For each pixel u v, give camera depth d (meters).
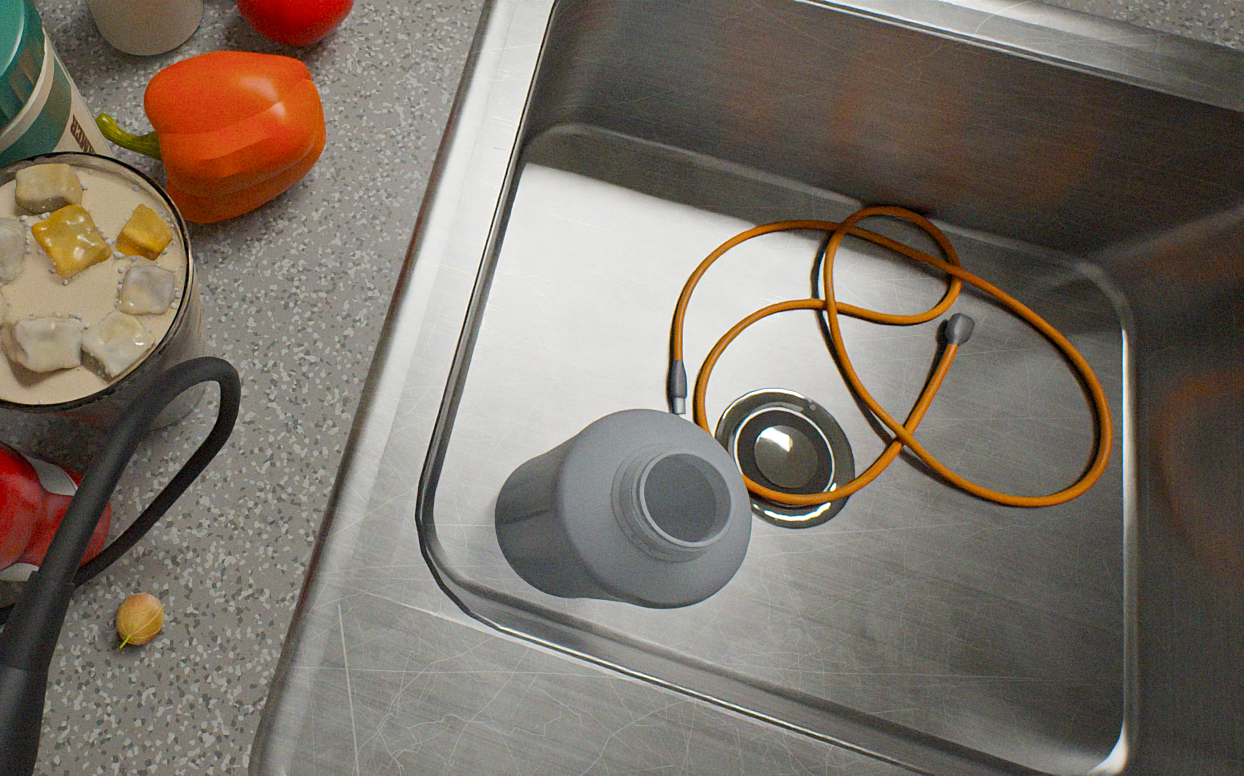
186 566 0.385
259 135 0.386
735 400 0.581
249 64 0.391
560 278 0.612
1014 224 0.606
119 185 0.294
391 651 0.370
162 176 0.452
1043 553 0.548
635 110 0.621
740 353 0.593
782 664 0.525
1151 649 0.519
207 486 0.397
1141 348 0.589
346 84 0.472
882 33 0.495
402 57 0.478
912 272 0.614
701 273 0.607
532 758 0.356
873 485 0.562
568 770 0.355
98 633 0.375
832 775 0.355
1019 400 0.582
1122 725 0.514
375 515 0.390
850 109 0.555
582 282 0.611
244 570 0.384
